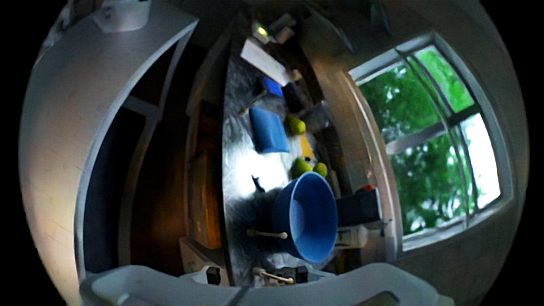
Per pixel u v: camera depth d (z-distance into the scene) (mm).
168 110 1032
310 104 863
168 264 644
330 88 835
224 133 351
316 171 558
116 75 151
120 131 494
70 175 64
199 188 595
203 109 968
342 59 784
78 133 85
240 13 720
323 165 562
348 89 727
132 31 171
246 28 672
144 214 676
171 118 1039
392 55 525
